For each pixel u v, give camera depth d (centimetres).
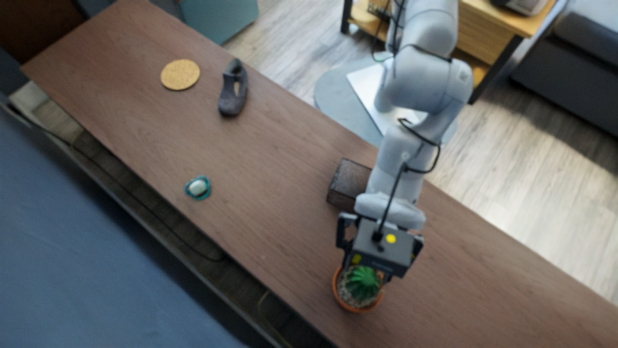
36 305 22.4
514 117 154.1
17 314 19.9
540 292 62.2
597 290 121.1
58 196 56.2
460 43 136.6
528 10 113.7
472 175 141.1
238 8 160.1
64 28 95.6
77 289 29.9
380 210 41.3
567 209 134.8
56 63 85.5
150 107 79.6
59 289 27.1
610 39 119.0
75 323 24.4
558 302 61.4
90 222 58.1
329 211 68.8
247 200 69.7
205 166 73.0
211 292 102.4
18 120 102.7
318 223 67.7
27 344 18.2
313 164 73.4
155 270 65.6
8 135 68.1
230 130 77.0
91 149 145.0
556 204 135.8
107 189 124.4
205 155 74.1
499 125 152.1
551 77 144.2
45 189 53.2
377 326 59.6
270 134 76.6
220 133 76.6
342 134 76.8
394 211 40.9
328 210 68.9
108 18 92.7
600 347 58.1
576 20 122.0
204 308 70.0
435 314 60.5
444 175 141.0
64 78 83.3
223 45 171.7
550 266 64.3
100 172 140.3
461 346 58.2
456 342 58.5
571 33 126.1
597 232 130.7
